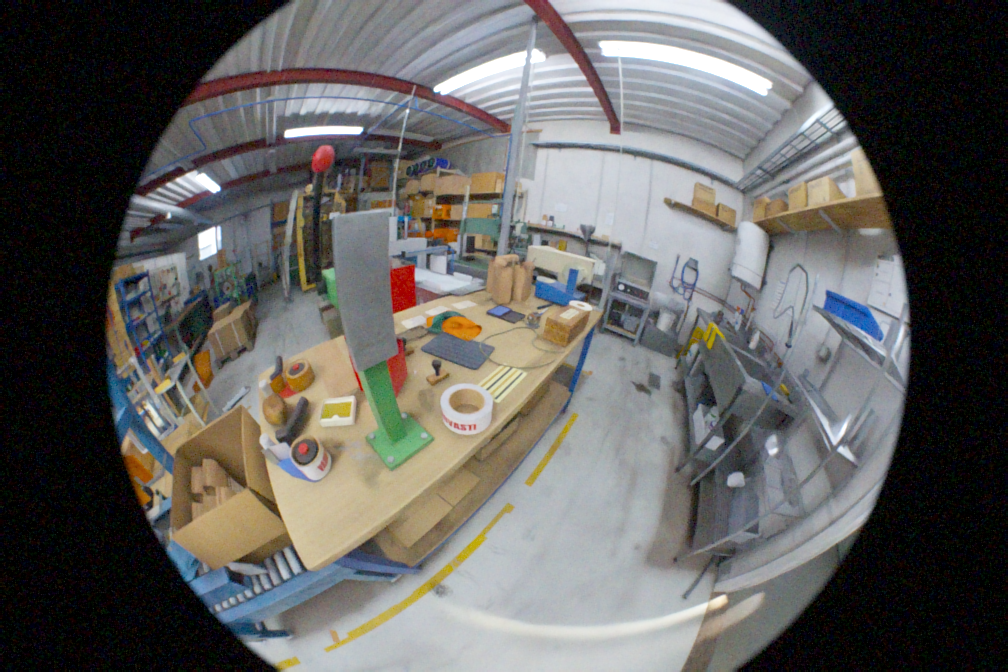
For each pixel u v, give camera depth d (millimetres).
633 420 1595
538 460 1266
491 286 1238
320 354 576
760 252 939
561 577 576
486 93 1745
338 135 1895
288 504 164
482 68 953
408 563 465
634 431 1487
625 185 2452
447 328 803
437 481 340
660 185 2119
